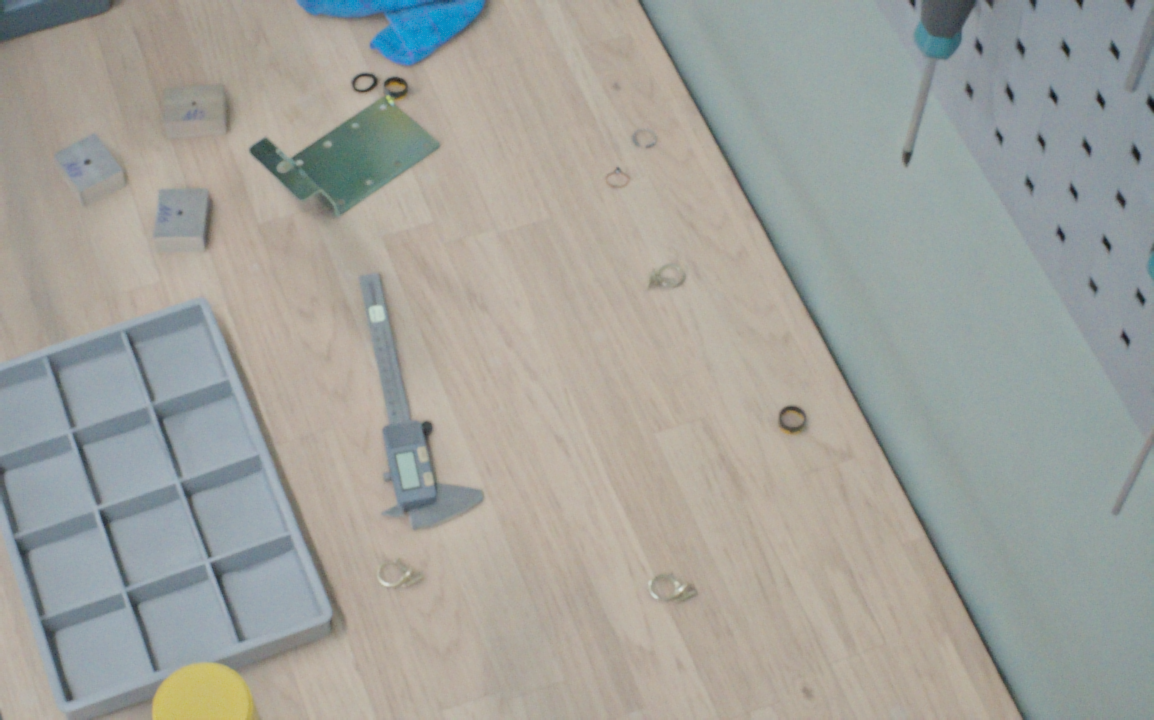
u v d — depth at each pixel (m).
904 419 1.604
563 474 1.627
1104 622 1.355
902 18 1.322
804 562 1.586
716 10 1.739
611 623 1.557
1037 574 1.441
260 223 1.760
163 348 1.685
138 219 1.762
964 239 1.397
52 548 1.583
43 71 1.855
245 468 1.611
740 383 1.675
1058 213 1.195
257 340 1.695
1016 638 1.511
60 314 1.708
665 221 1.764
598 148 1.807
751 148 1.760
